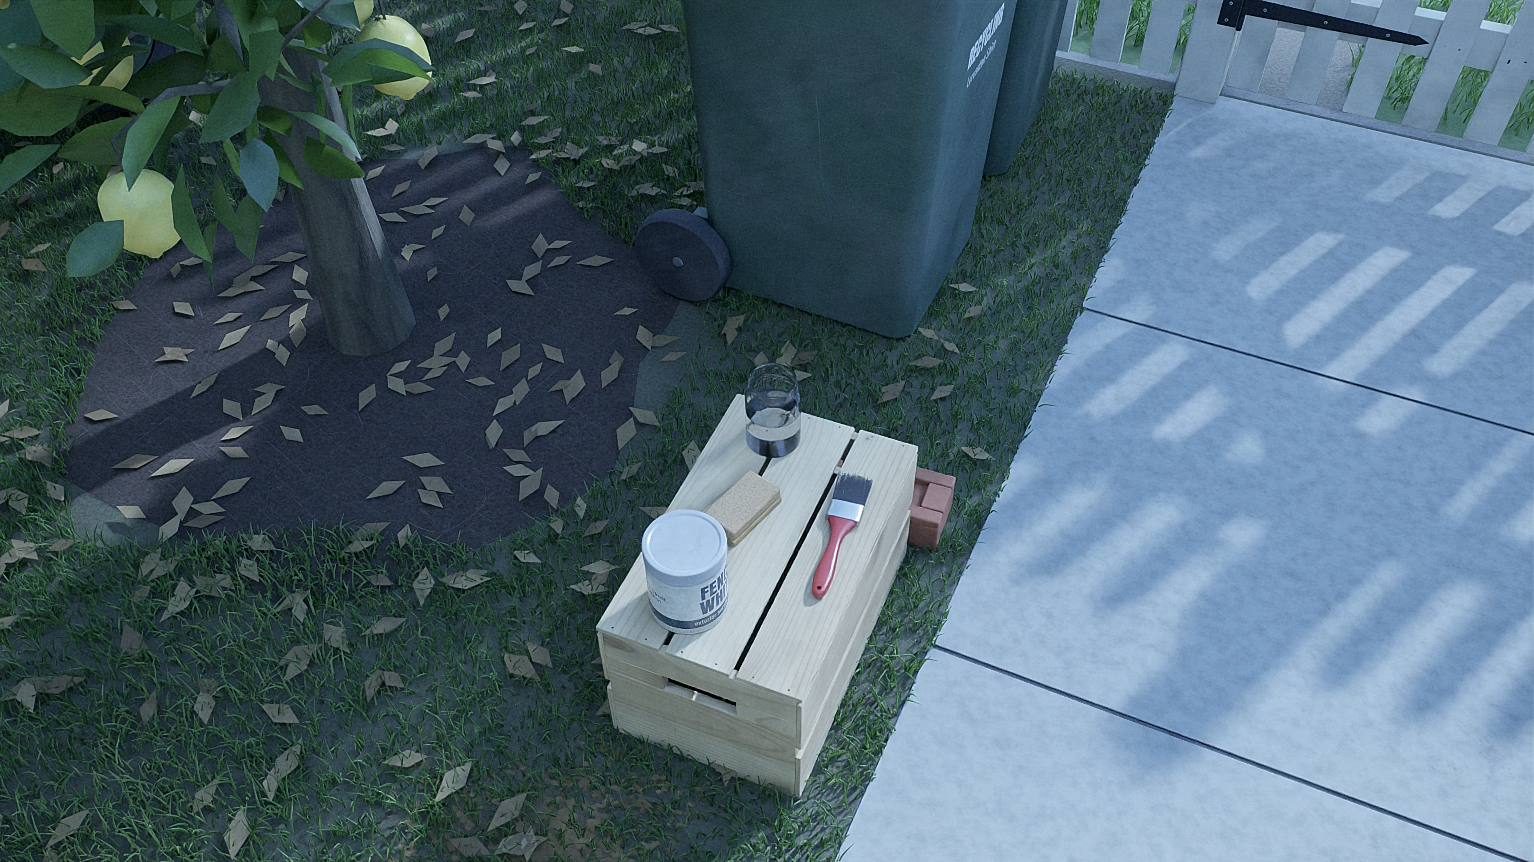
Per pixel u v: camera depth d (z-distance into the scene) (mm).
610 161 2921
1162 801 1887
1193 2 2962
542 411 2423
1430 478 2299
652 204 2836
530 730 1948
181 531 2236
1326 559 2180
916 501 2190
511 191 2877
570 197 2839
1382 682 2019
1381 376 2471
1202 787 1902
